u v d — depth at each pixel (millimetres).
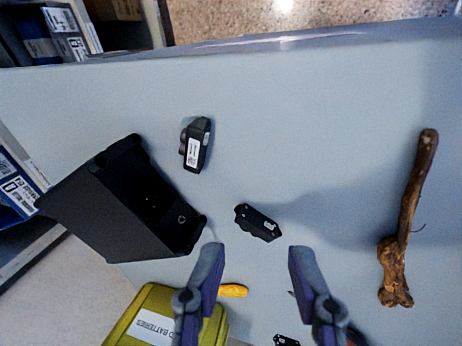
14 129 184
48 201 157
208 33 1024
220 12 957
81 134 162
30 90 149
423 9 769
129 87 123
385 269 144
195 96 114
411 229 125
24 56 666
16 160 525
